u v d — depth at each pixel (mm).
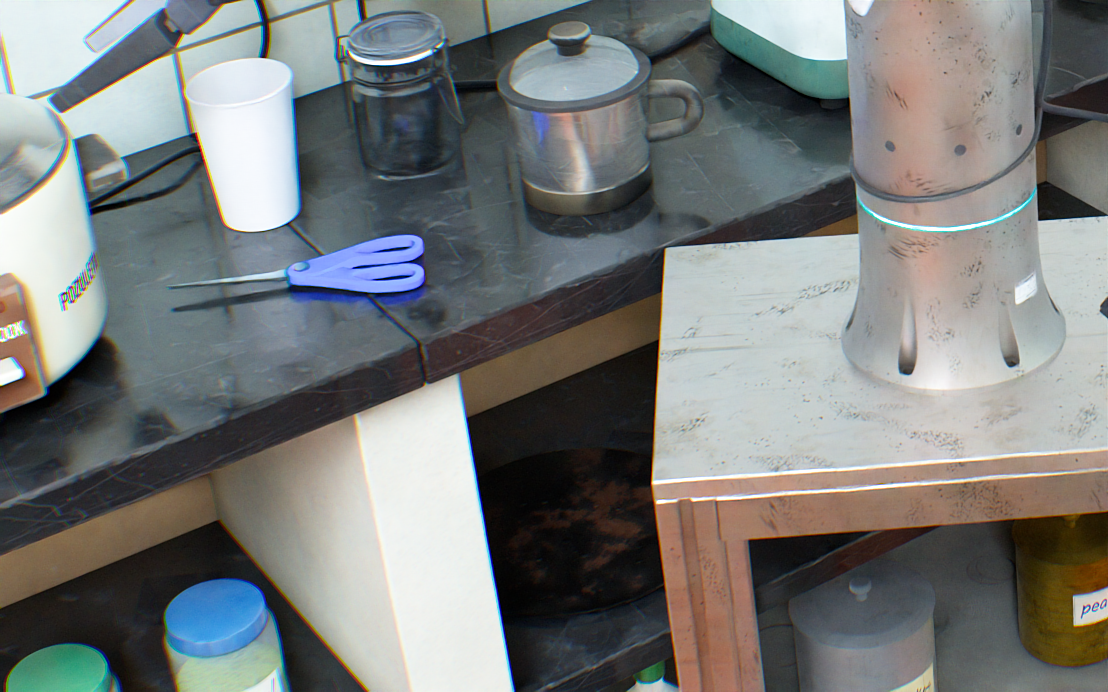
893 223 1675
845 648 2387
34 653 1876
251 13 2109
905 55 1610
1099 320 1789
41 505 1633
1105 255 1871
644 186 1992
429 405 1860
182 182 2029
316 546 2021
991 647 2653
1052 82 2160
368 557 1910
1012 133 1659
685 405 1700
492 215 1968
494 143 2080
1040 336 1735
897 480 1639
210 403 1726
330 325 1820
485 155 2061
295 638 2104
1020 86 1653
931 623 2448
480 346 1836
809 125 2097
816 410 1692
